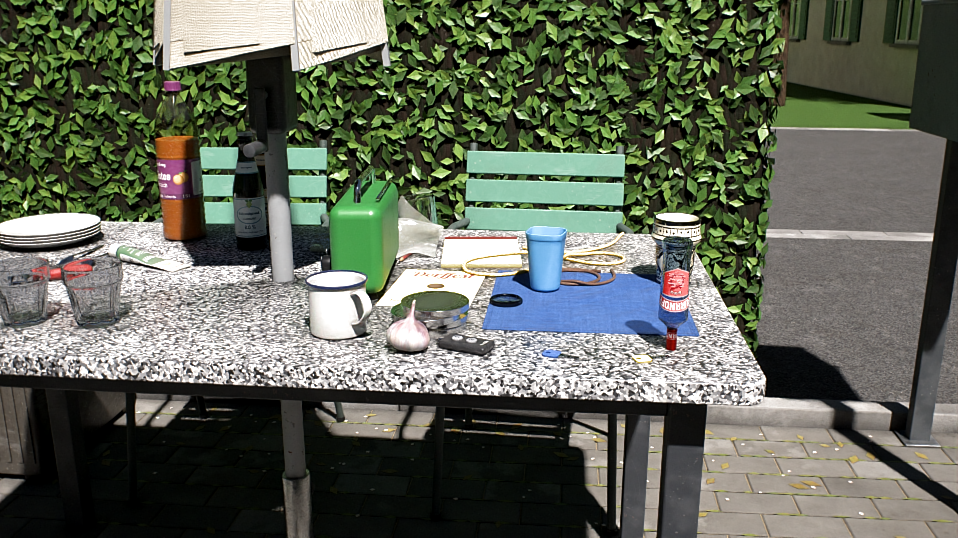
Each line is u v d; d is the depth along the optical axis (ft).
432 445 8.158
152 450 8.023
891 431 8.443
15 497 7.199
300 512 5.262
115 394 8.547
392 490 7.360
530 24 8.108
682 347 3.885
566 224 7.620
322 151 7.880
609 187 7.563
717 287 8.660
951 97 6.622
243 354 3.785
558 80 8.264
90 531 6.718
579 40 8.100
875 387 9.483
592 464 7.809
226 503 7.139
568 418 8.728
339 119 8.529
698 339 3.985
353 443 8.182
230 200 8.835
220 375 3.689
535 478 7.566
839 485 7.442
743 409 8.556
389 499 7.219
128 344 3.896
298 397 3.930
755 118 8.149
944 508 7.073
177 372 3.704
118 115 8.700
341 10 4.240
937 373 8.015
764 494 7.304
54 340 3.940
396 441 8.233
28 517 6.911
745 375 3.573
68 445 6.505
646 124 8.305
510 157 7.680
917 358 8.082
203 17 4.040
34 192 9.070
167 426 8.512
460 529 6.789
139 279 4.899
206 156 7.921
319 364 3.677
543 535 6.710
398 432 8.417
